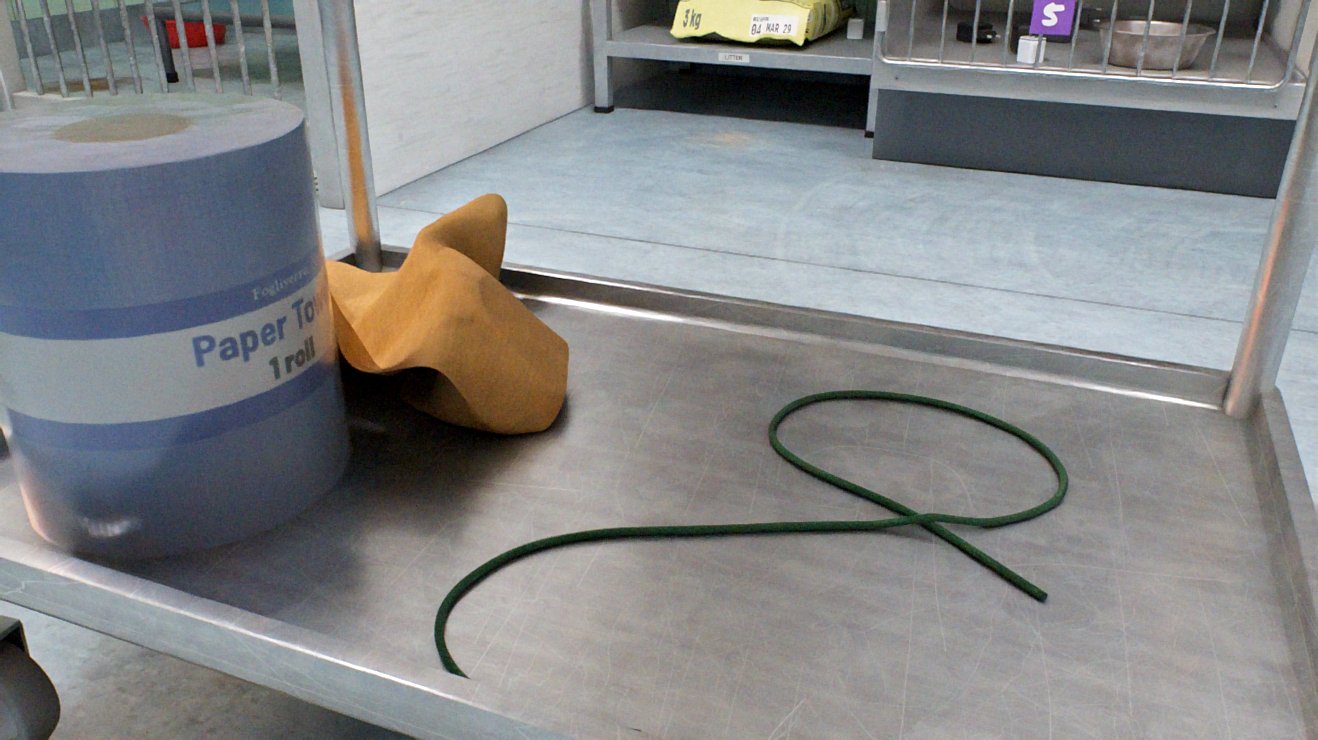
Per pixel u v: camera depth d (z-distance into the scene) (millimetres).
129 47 1555
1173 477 579
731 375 692
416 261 668
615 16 2220
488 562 498
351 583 490
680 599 481
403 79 1570
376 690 411
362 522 536
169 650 454
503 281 825
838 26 2125
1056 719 414
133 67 1567
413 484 569
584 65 2122
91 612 466
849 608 476
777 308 746
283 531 528
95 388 467
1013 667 441
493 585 489
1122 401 661
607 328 762
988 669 440
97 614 465
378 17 1492
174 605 444
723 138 1910
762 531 530
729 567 503
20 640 565
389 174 1577
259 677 437
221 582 490
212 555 510
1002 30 1958
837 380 686
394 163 1584
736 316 760
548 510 547
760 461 593
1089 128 1636
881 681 433
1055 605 478
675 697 424
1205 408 653
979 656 447
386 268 862
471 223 725
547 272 809
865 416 642
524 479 574
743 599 481
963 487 569
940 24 2021
